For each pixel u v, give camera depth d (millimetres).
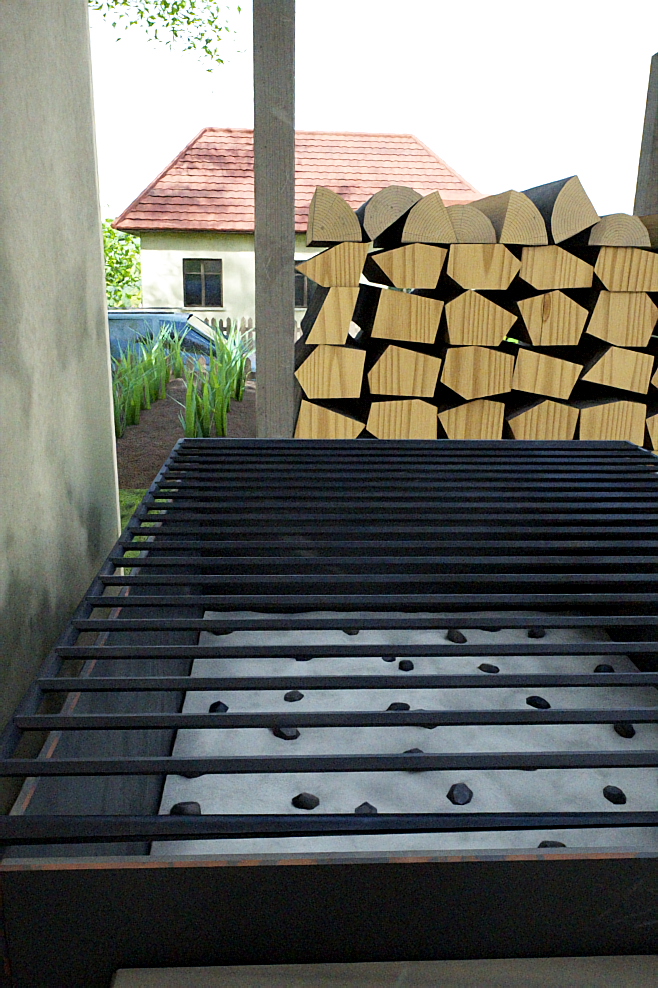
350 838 404
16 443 420
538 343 1431
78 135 545
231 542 386
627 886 198
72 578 531
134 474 3103
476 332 1406
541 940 202
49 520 479
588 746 486
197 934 196
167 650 278
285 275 1373
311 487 494
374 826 197
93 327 588
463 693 546
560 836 410
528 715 241
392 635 627
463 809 427
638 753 221
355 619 303
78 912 193
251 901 194
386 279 1433
